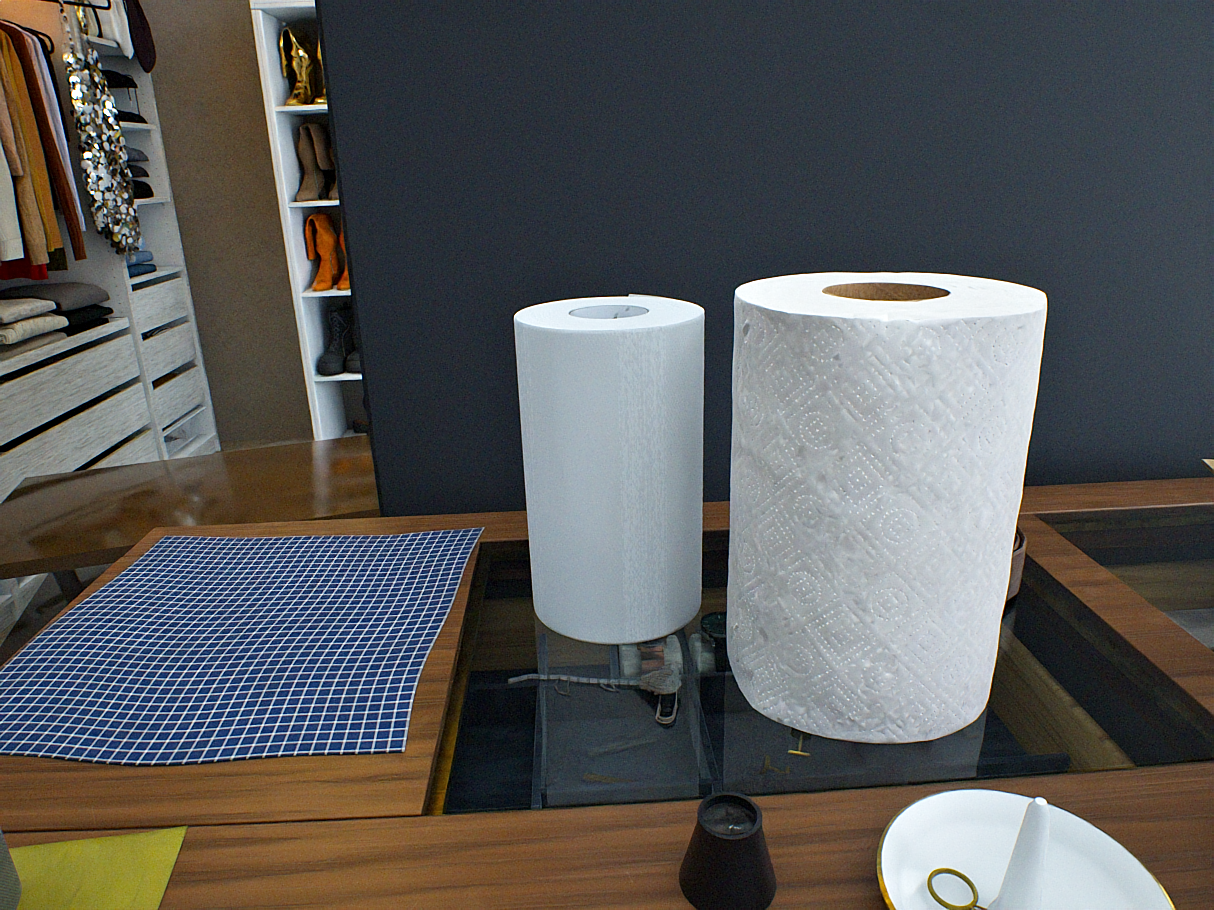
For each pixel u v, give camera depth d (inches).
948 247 31.91
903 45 29.41
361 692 19.04
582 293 32.22
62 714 18.46
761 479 16.51
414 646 20.82
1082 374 33.77
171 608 23.00
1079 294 32.63
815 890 13.47
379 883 13.88
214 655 20.68
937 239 31.79
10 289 108.98
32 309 98.74
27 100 98.41
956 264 32.14
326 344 141.05
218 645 21.12
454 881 13.89
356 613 22.49
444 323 32.50
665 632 20.95
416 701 18.71
